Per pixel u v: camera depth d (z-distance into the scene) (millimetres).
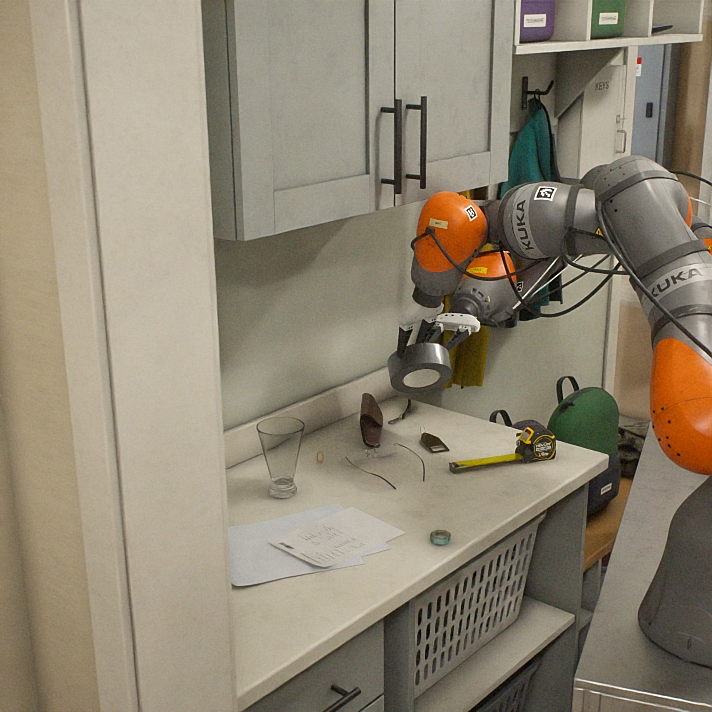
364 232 2452
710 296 1622
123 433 1143
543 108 2816
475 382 2779
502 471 2213
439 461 2264
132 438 1154
